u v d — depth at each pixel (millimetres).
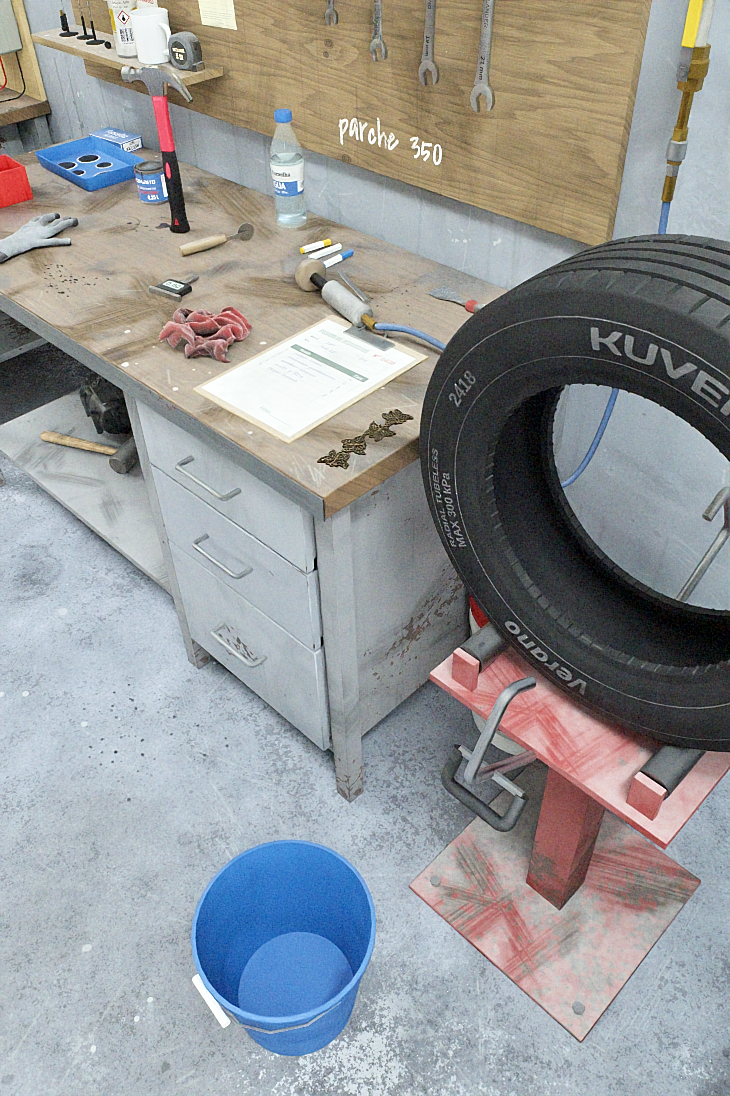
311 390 1457
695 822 1820
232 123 2028
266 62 1853
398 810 1857
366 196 1871
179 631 2241
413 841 1805
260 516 1479
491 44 1461
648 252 919
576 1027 1530
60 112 2587
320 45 1724
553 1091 1470
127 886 1750
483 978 1605
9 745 2001
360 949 1524
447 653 1963
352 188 1888
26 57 2527
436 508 1239
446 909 1687
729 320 816
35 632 2250
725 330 809
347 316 1598
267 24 1797
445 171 1660
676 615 1228
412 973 1614
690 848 1778
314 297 1703
